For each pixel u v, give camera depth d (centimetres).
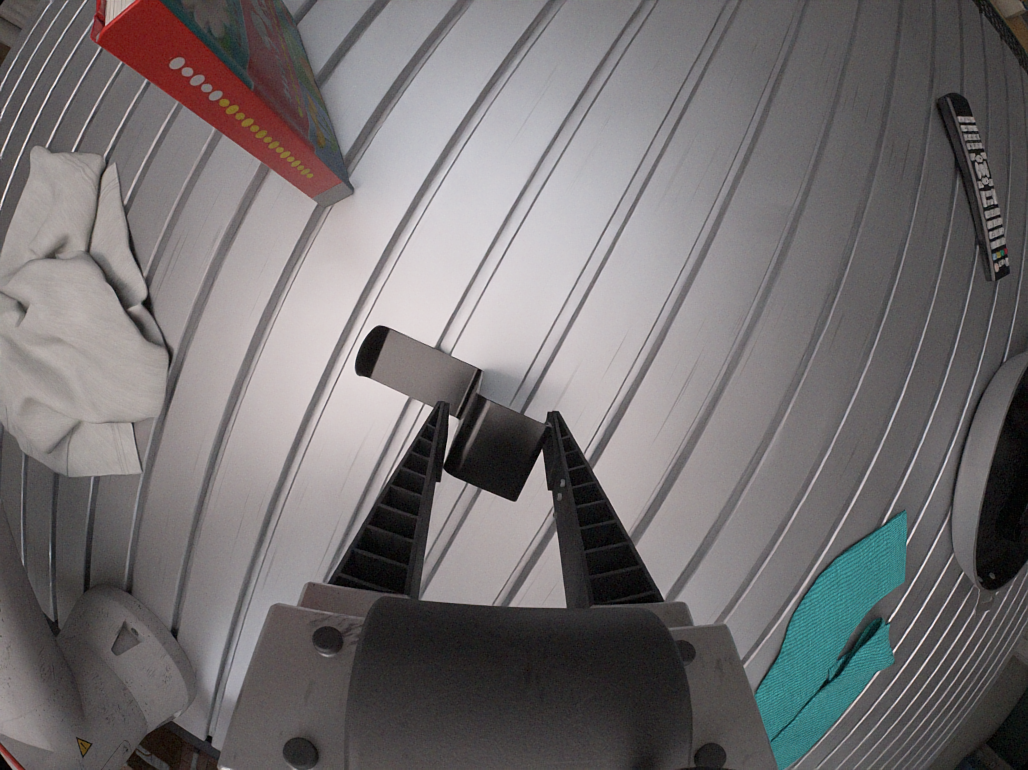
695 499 29.9
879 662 31.0
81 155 23.5
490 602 30.0
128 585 29.1
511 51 26.2
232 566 28.8
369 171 26.6
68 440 26.8
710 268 28.3
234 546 28.7
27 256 22.8
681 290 29.4
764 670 32.3
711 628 8.8
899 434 30.6
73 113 23.7
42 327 21.7
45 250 22.4
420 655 5.9
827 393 29.8
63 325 22.5
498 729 5.1
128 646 25.1
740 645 31.7
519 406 29.8
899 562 31.8
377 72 25.8
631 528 30.0
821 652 32.2
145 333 26.1
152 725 23.4
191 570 28.7
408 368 27.9
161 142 25.8
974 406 31.1
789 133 27.6
